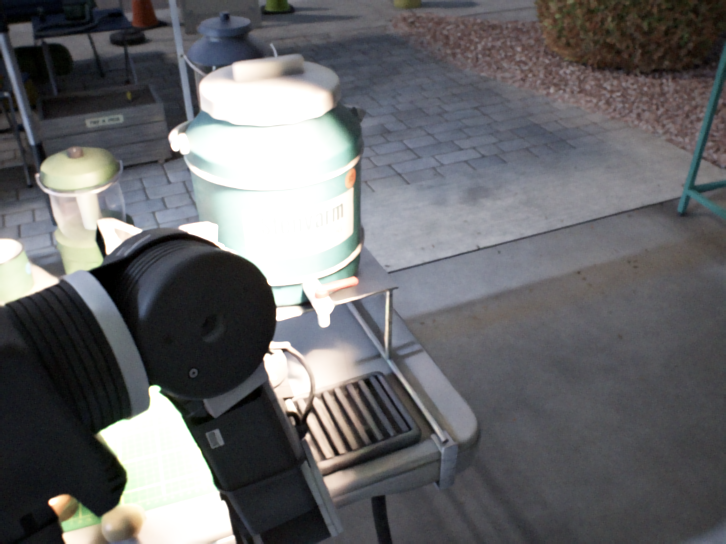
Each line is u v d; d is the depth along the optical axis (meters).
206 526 0.834
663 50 4.286
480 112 3.887
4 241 1.229
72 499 0.818
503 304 2.414
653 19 4.125
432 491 1.767
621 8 4.204
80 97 3.332
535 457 1.856
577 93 4.114
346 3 5.938
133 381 0.415
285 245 0.880
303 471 0.539
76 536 0.824
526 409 2.001
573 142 3.539
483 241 2.756
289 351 0.655
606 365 2.154
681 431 1.929
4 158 3.415
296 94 0.823
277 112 0.807
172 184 3.176
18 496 0.390
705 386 2.075
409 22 5.420
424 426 0.965
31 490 0.394
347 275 0.970
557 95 4.088
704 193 3.079
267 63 0.853
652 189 3.112
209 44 1.116
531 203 3.011
